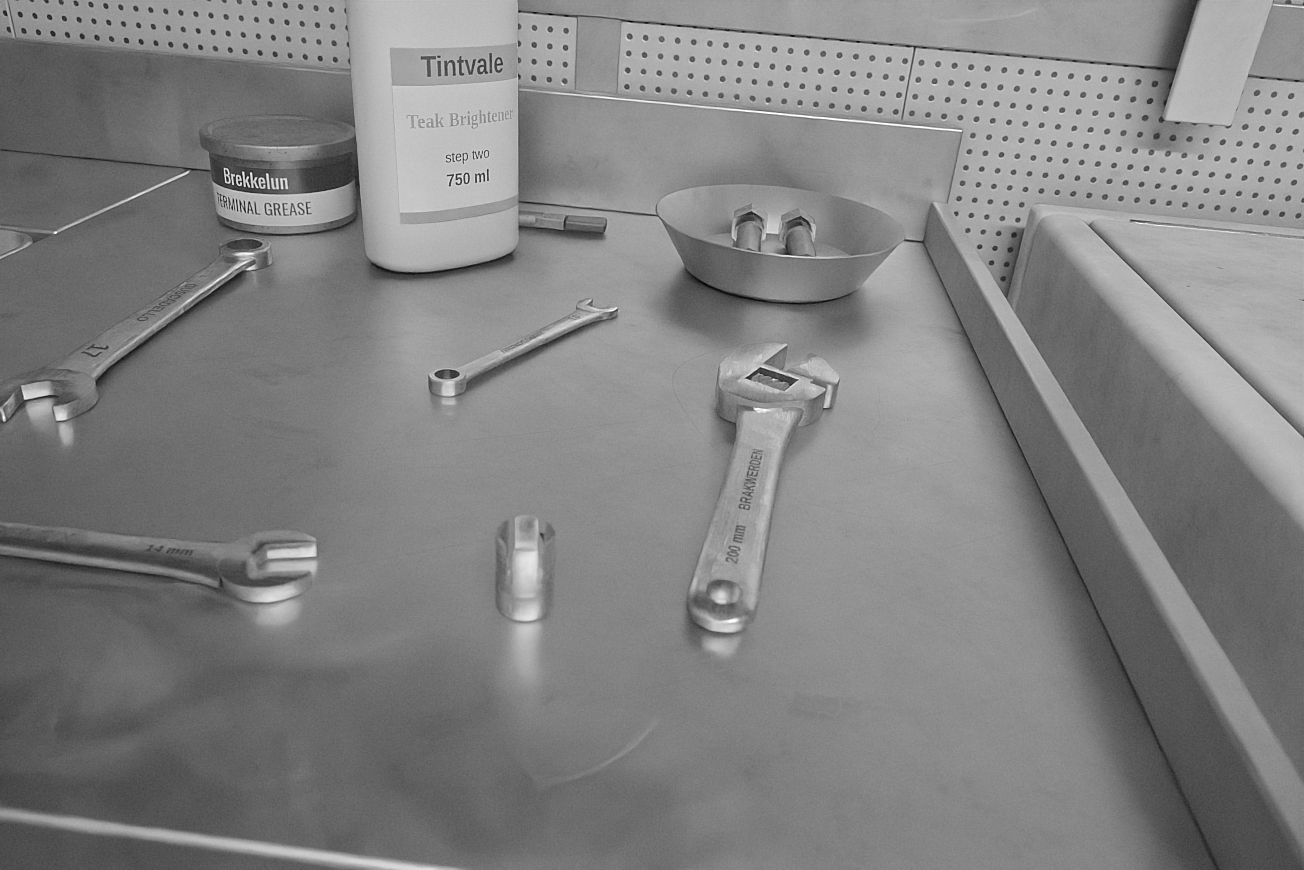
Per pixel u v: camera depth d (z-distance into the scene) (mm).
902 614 324
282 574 309
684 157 693
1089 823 253
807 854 239
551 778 253
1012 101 669
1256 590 348
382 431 406
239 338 476
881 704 286
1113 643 316
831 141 678
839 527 368
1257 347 453
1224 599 369
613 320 531
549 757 260
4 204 629
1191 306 498
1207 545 385
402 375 454
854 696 288
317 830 235
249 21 695
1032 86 664
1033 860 242
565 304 547
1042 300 618
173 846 231
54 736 254
